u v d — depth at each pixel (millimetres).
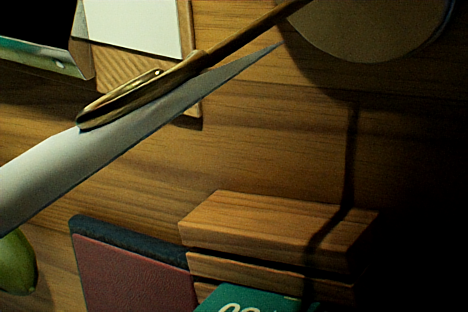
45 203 150
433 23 317
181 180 446
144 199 470
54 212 525
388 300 384
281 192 408
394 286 390
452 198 354
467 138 339
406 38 326
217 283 412
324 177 389
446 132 344
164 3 399
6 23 451
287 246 371
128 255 474
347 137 373
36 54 448
